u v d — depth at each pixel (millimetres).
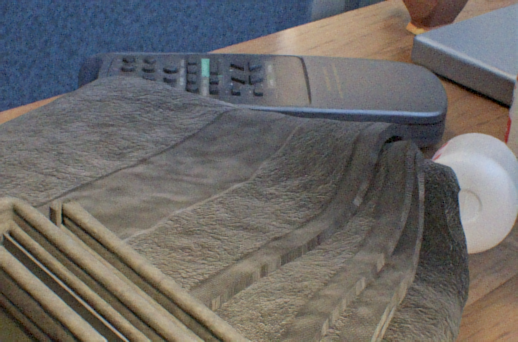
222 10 879
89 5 791
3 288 203
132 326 195
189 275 376
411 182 406
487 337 419
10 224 219
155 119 462
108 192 417
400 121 522
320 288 373
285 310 363
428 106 527
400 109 522
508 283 451
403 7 709
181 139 454
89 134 450
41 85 782
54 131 451
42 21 768
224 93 527
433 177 414
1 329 209
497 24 645
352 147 415
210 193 422
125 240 391
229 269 379
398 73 556
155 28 838
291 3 929
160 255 385
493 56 604
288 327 356
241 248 391
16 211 218
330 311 361
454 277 410
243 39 903
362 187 410
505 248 471
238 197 421
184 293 197
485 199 426
